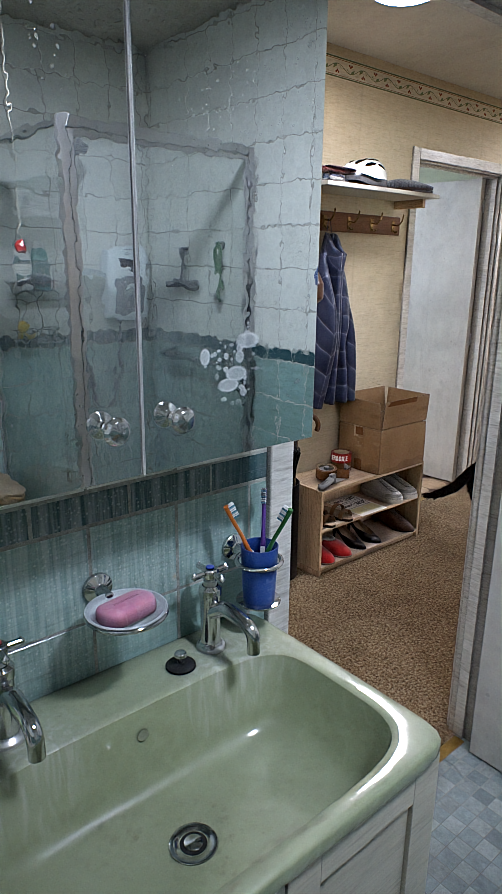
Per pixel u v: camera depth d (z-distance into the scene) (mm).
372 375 3494
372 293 3347
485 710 1916
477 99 3569
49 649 939
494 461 1793
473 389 4268
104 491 942
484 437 1817
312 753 1003
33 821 831
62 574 926
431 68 3151
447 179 4307
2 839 797
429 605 2860
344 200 3070
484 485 1830
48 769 840
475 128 3614
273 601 1092
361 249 3221
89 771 883
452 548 3444
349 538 3389
